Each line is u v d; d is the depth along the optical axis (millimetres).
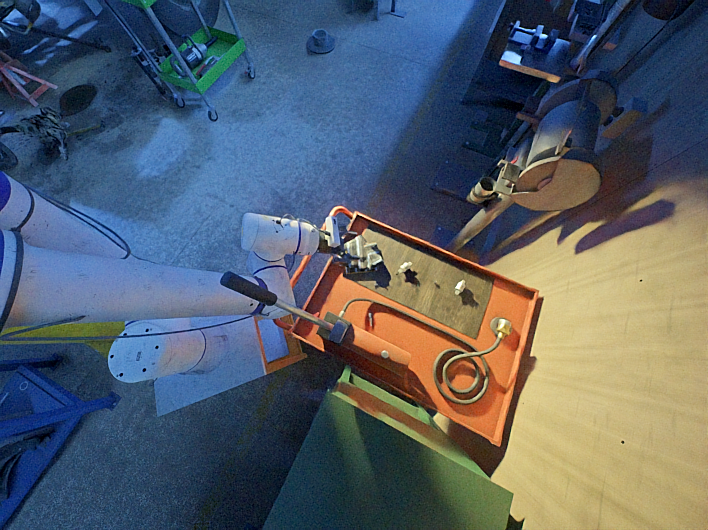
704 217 507
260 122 2177
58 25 2654
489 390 810
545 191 743
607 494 457
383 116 2196
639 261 603
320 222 1852
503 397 804
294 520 581
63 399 1299
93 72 2401
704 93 629
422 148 2078
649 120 775
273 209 1889
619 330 575
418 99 2263
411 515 584
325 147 2083
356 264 925
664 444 413
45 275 252
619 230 702
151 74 1909
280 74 2377
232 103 2254
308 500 594
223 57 1983
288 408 1452
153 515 1289
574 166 636
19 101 2279
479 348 853
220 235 1819
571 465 542
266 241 561
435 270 943
